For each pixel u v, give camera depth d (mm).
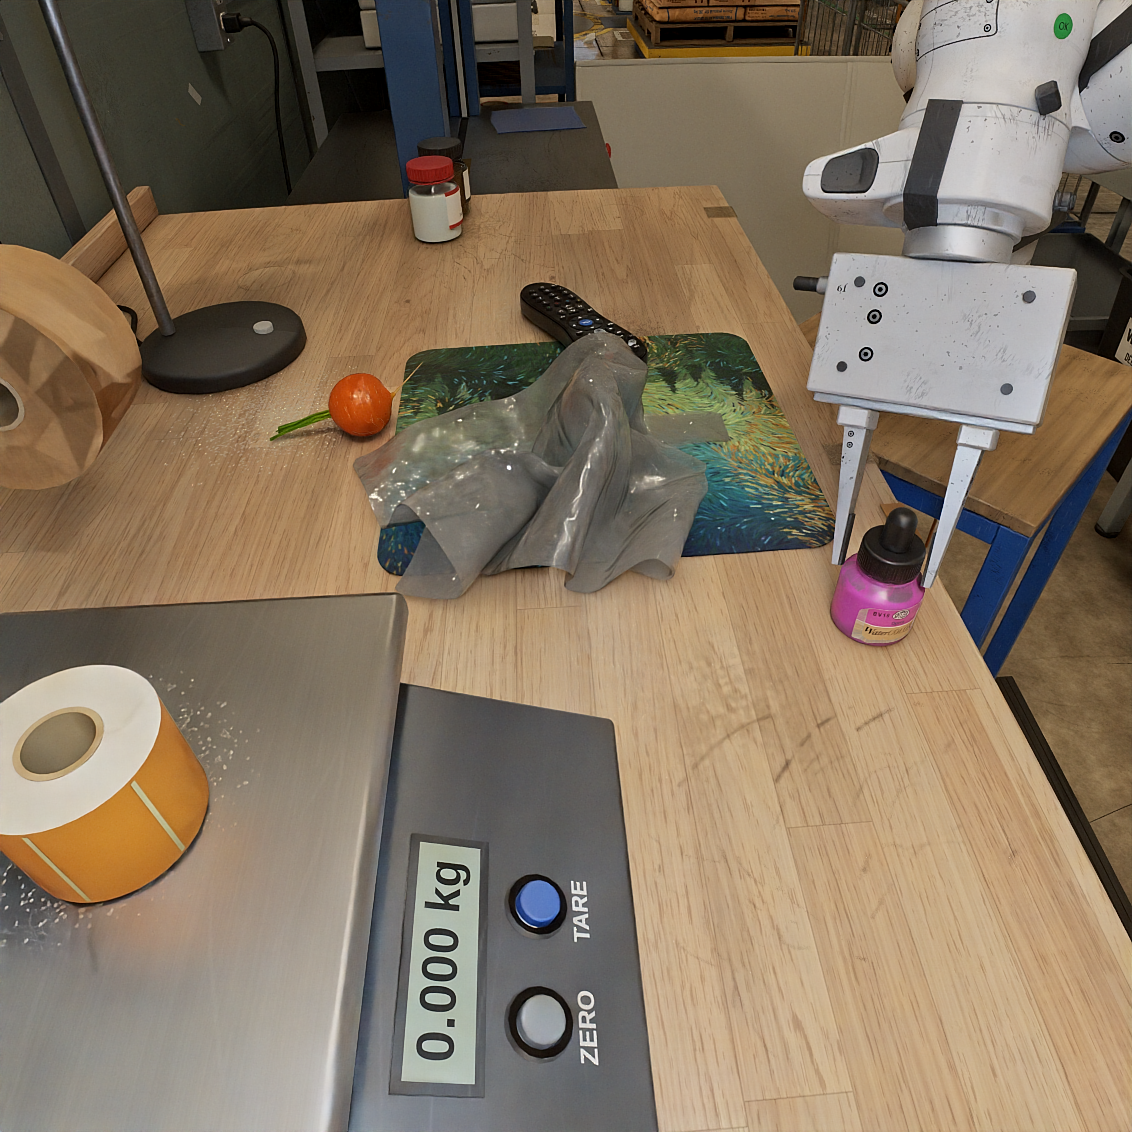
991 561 773
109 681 284
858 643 484
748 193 2289
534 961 315
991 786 410
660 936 360
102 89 1022
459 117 1841
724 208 1026
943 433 830
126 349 497
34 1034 243
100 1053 239
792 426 656
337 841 292
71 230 940
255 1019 247
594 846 362
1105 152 425
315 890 278
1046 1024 326
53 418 468
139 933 267
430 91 1041
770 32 5464
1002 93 377
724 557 543
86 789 251
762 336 770
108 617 378
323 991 253
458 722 385
